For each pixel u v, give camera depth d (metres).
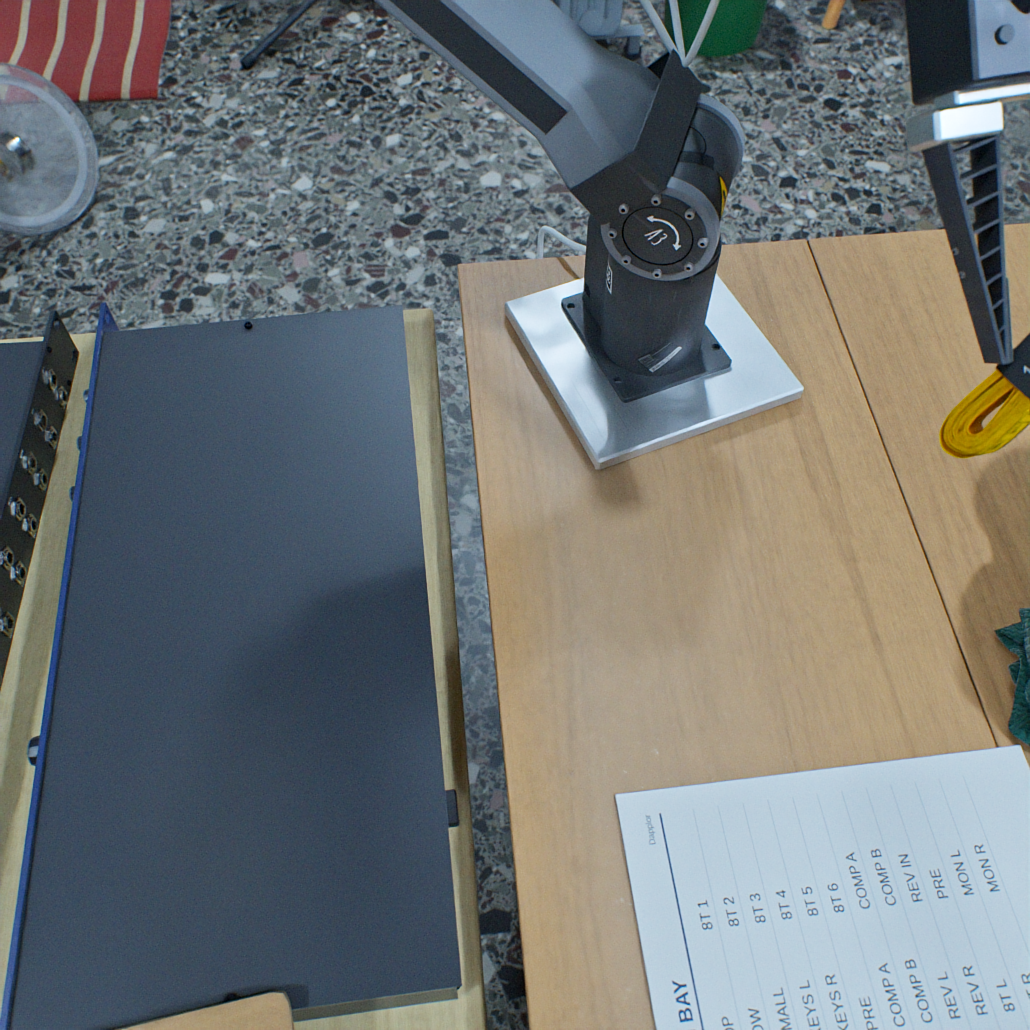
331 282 1.793
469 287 0.691
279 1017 0.434
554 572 0.566
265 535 0.579
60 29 2.215
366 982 0.449
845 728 0.516
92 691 0.526
